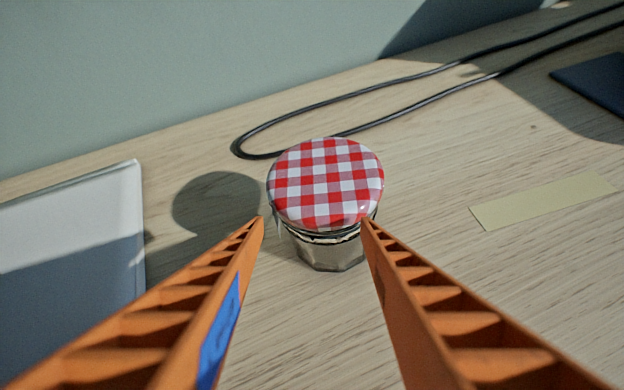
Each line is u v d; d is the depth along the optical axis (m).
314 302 0.216
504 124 0.312
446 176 0.276
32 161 0.355
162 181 0.316
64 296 0.227
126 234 0.259
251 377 0.190
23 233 0.274
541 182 0.260
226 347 0.094
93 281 0.233
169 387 0.057
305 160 0.205
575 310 0.193
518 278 0.210
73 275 0.239
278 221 0.240
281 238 0.254
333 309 0.211
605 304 0.193
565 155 0.276
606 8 0.435
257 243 0.148
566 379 0.061
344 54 0.410
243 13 0.336
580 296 0.198
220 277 0.095
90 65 0.316
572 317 0.191
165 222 0.280
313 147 0.212
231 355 0.200
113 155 0.355
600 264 0.210
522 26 0.440
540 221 0.236
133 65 0.330
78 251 0.253
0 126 0.322
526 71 0.367
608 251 0.215
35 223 0.280
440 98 0.351
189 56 0.344
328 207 0.177
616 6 0.439
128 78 0.336
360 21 0.389
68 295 0.228
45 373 0.059
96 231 0.265
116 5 0.293
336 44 0.397
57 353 0.062
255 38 0.357
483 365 0.062
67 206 0.290
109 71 0.325
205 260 0.111
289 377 0.188
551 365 0.062
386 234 0.137
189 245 0.260
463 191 0.263
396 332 0.095
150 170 0.329
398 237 0.242
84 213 0.281
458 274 0.217
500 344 0.076
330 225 0.174
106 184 0.304
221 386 0.189
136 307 0.080
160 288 0.089
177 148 0.349
